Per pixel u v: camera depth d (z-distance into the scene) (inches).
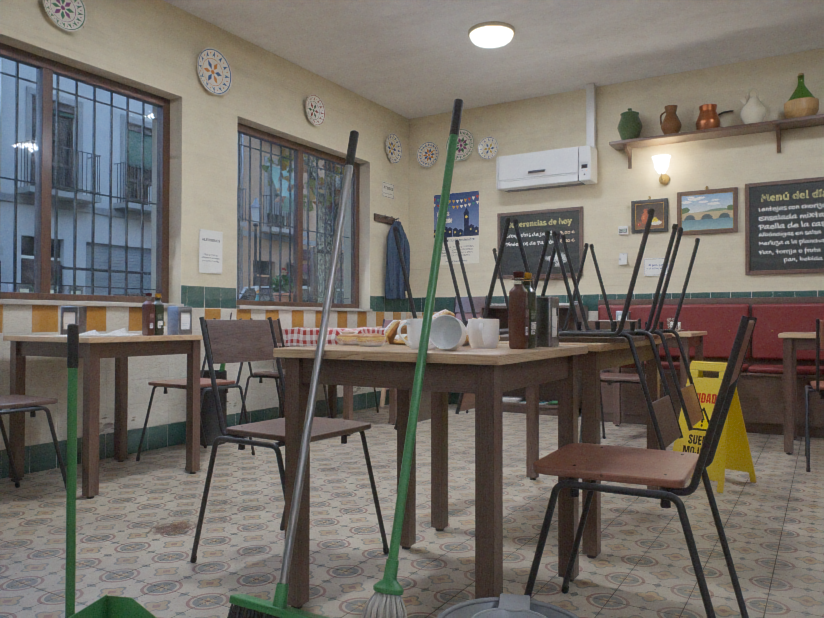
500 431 66.18
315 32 197.56
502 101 257.90
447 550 97.21
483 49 209.81
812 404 190.48
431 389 69.10
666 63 221.05
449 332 72.96
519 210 254.73
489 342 77.28
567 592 81.94
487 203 261.37
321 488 132.92
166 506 119.96
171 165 182.86
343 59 218.00
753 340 210.81
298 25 192.88
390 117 267.87
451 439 187.73
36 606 78.05
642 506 120.33
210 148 189.25
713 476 131.24
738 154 217.48
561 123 247.11
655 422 93.55
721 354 215.13
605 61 219.41
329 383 75.62
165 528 107.30
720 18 188.08
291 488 77.34
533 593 81.94
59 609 77.25
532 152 243.43
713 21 189.97
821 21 189.89
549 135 249.32
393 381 71.41
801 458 162.43
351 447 175.75
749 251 214.70
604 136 239.16
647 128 231.82
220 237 191.60
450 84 240.99
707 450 60.92
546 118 250.01
